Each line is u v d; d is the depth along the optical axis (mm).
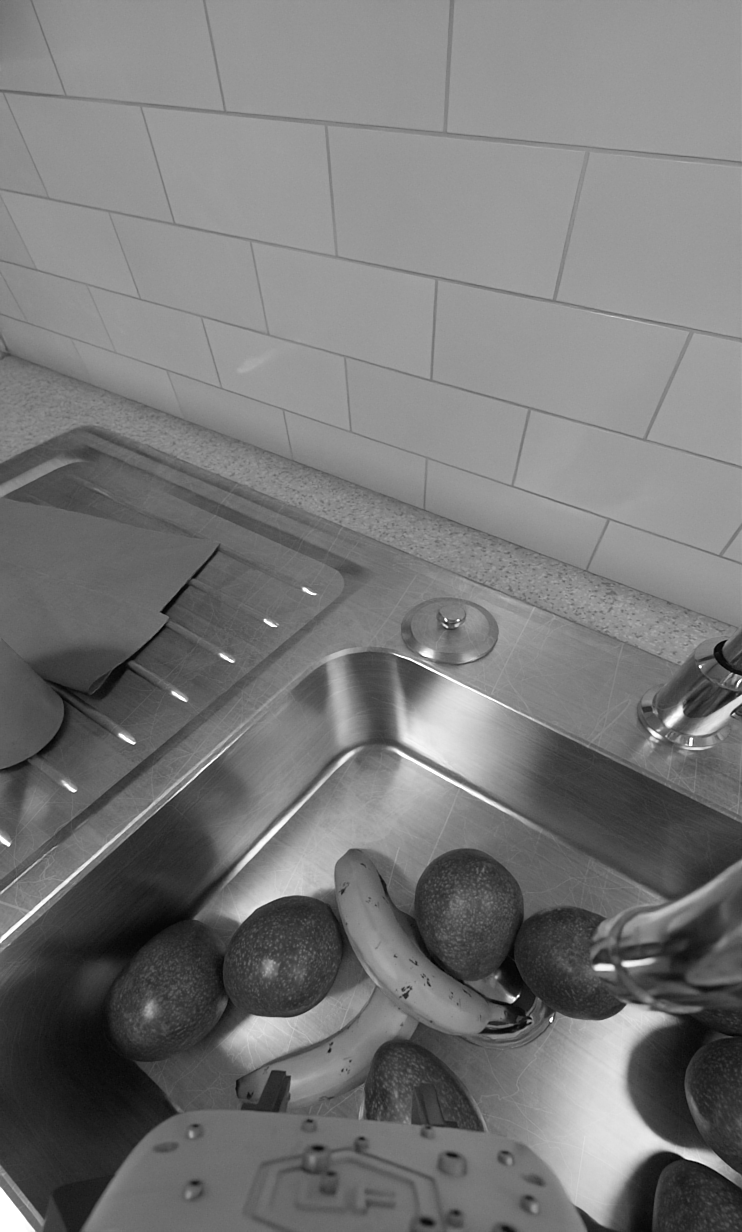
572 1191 349
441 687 425
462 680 407
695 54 232
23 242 568
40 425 647
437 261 353
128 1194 121
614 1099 376
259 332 481
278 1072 215
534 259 321
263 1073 371
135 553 505
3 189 526
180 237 452
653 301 304
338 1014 409
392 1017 380
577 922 375
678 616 442
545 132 277
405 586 467
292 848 486
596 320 327
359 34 289
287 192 374
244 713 394
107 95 394
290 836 492
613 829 428
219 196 404
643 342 322
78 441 620
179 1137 143
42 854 336
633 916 143
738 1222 299
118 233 486
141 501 559
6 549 513
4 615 461
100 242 507
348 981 422
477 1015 369
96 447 611
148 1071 391
